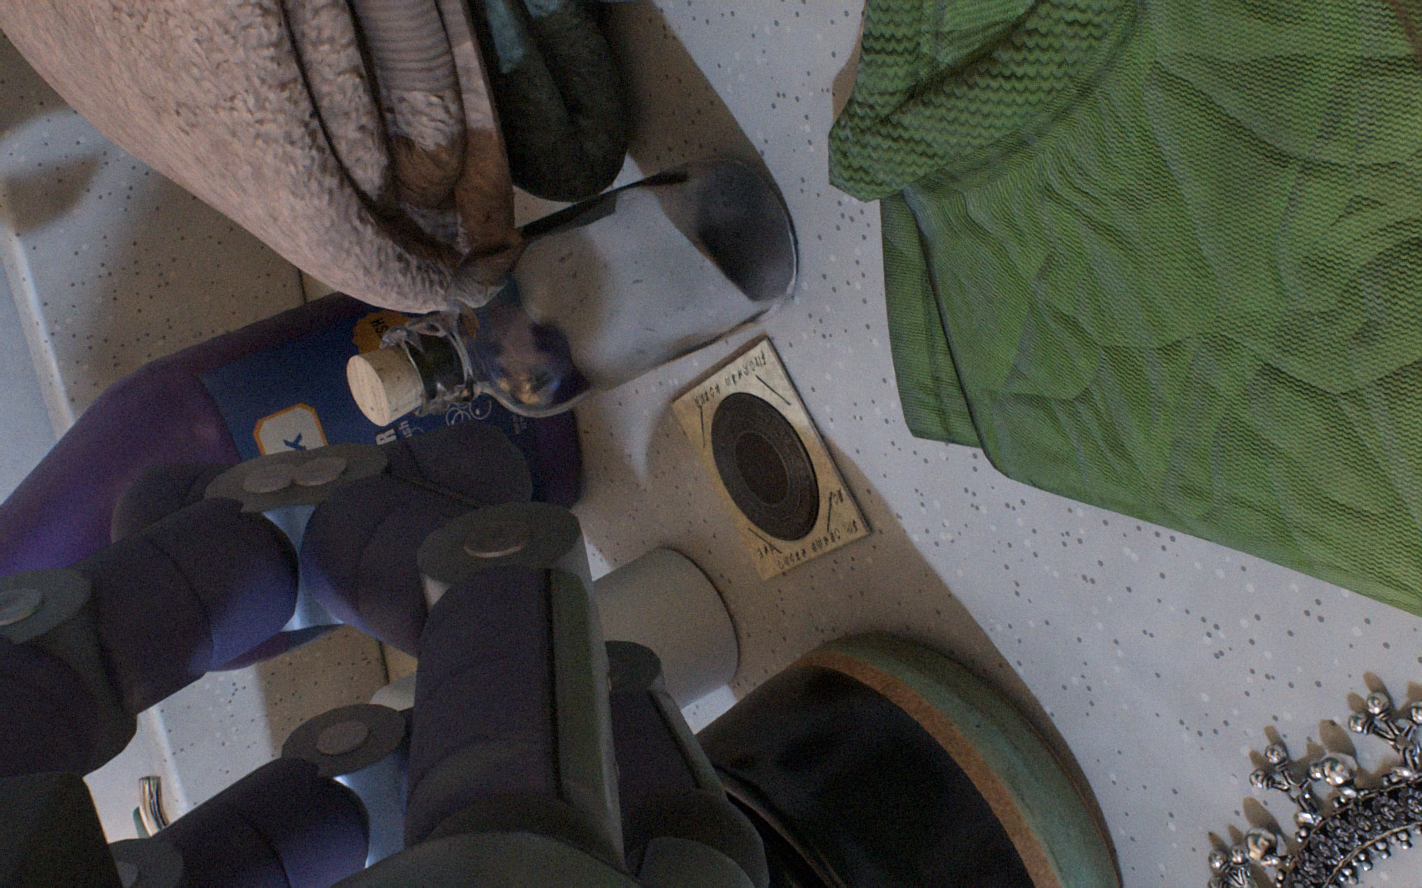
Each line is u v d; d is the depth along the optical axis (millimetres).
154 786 425
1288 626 344
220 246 604
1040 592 394
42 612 234
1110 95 317
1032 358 349
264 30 369
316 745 280
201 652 247
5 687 220
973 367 364
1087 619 386
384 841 279
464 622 215
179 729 652
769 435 446
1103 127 320
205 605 246
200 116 387
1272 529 317
